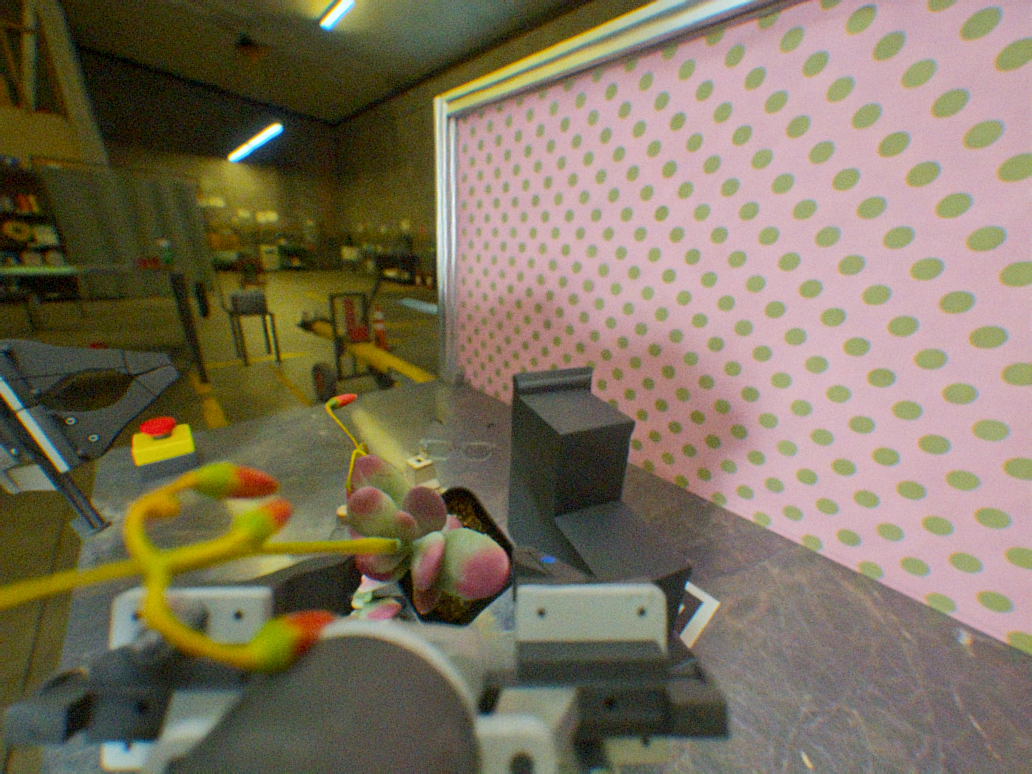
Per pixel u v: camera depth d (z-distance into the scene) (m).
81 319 4.684
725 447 0.567
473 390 1.004
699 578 0.454
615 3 5.276
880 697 0.338
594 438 0.357
